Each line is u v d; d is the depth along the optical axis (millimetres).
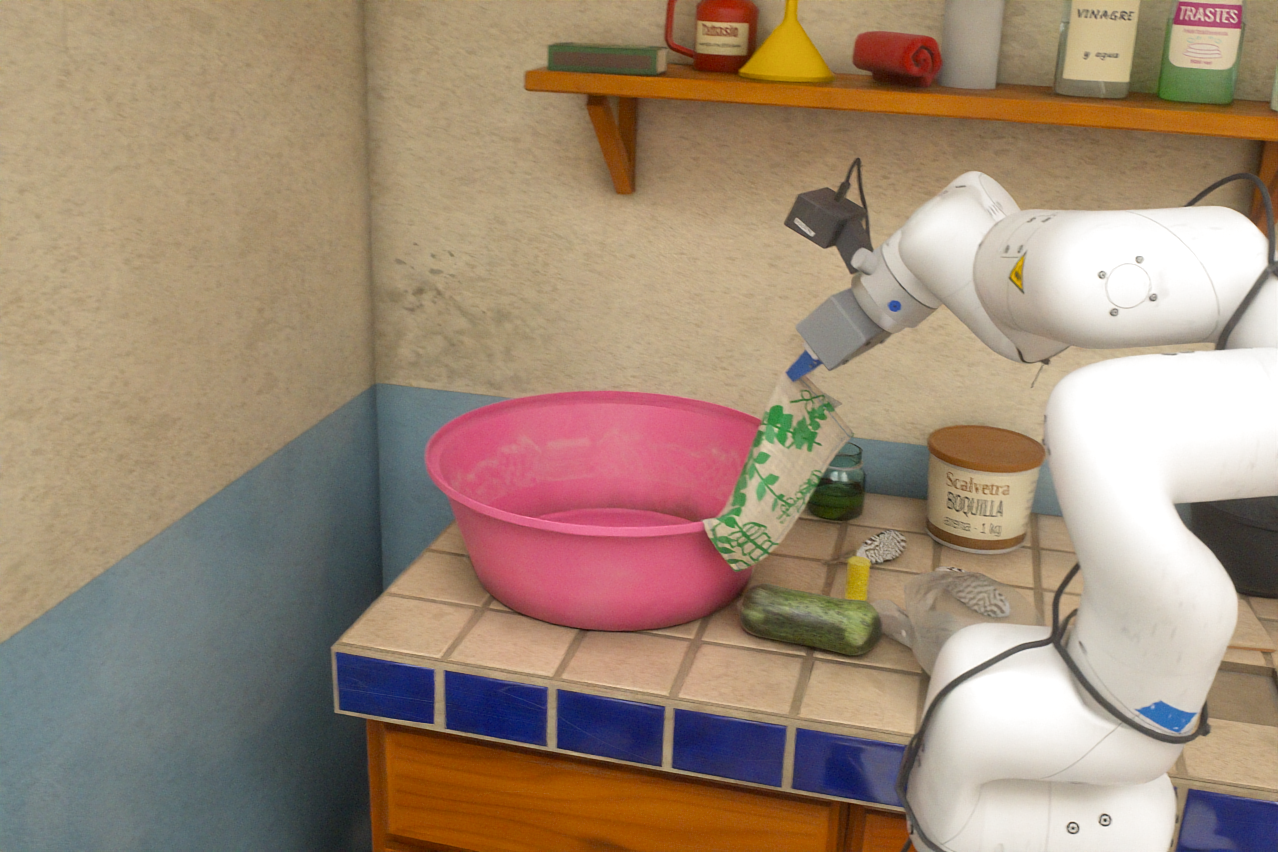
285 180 1533
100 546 1264
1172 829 856
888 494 1713
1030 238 835
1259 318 766
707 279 1682
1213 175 1495
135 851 1377
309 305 1627
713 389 1727
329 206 1648
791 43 1438
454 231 1745
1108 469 693
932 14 1515
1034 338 951
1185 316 783
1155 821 846
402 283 1787
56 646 1212
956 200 1037
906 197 1588
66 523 1209
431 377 1822
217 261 1411
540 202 1703
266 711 1633
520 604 1356
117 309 1249
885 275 1142
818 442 1284
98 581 1266
